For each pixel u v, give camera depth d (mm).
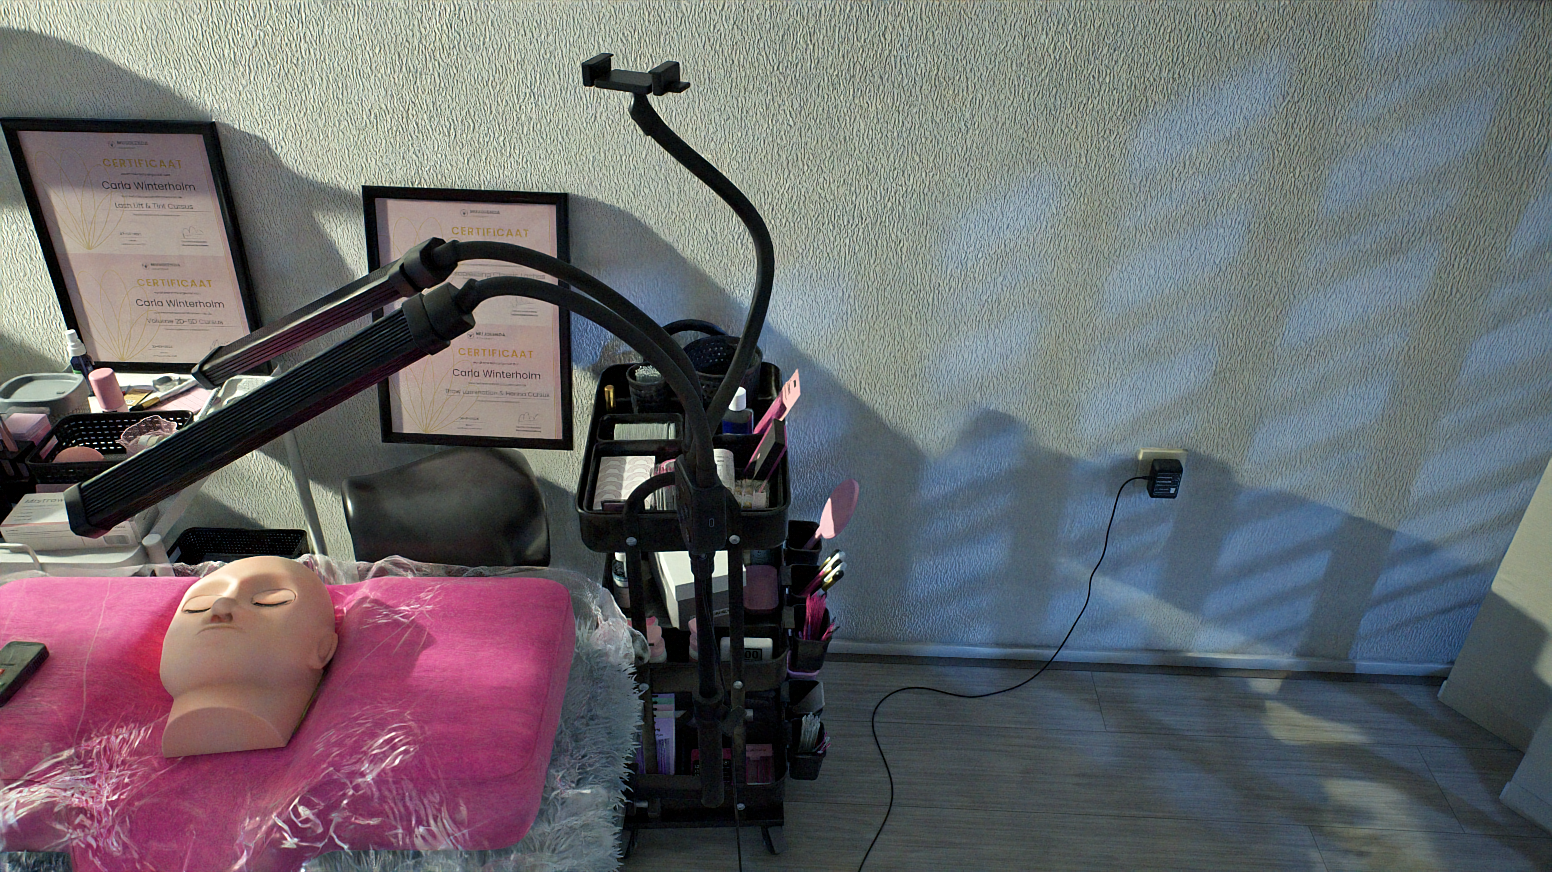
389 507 1778
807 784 2034
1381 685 2236
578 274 1066
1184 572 2158
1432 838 1943
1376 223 1757
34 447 1650
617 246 1844
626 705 1380
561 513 2159
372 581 1309
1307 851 1920
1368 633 2218
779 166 1754
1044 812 1983
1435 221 1750
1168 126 1690
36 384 1803
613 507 1536
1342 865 1898
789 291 1873
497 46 1676
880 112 1700
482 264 1830
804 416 2008
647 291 1886
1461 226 1753
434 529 1774
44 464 1610
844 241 1818
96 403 1881
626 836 1872
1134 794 2016
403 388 1899
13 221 1878
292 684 1166
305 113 1749
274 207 1839
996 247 1810
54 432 1690
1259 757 2086
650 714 1726
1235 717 2166
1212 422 1970
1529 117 1657
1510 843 1936
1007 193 1760
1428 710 2182
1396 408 1936
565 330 1849
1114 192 1750
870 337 1912
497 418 1907
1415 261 1788
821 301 1880
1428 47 1611
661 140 1021
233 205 1823
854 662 2287
